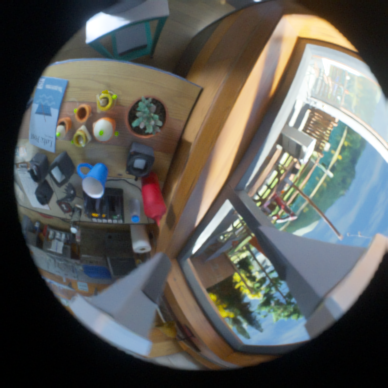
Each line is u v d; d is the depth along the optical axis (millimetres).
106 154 341
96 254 1220
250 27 183
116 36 278
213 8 432
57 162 167
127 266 1500
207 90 354
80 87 150
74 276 691
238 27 228
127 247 1740
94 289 848
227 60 279
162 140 431
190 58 583
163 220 579
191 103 392
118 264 1404
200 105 379
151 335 600
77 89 146
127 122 249
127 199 502
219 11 483
